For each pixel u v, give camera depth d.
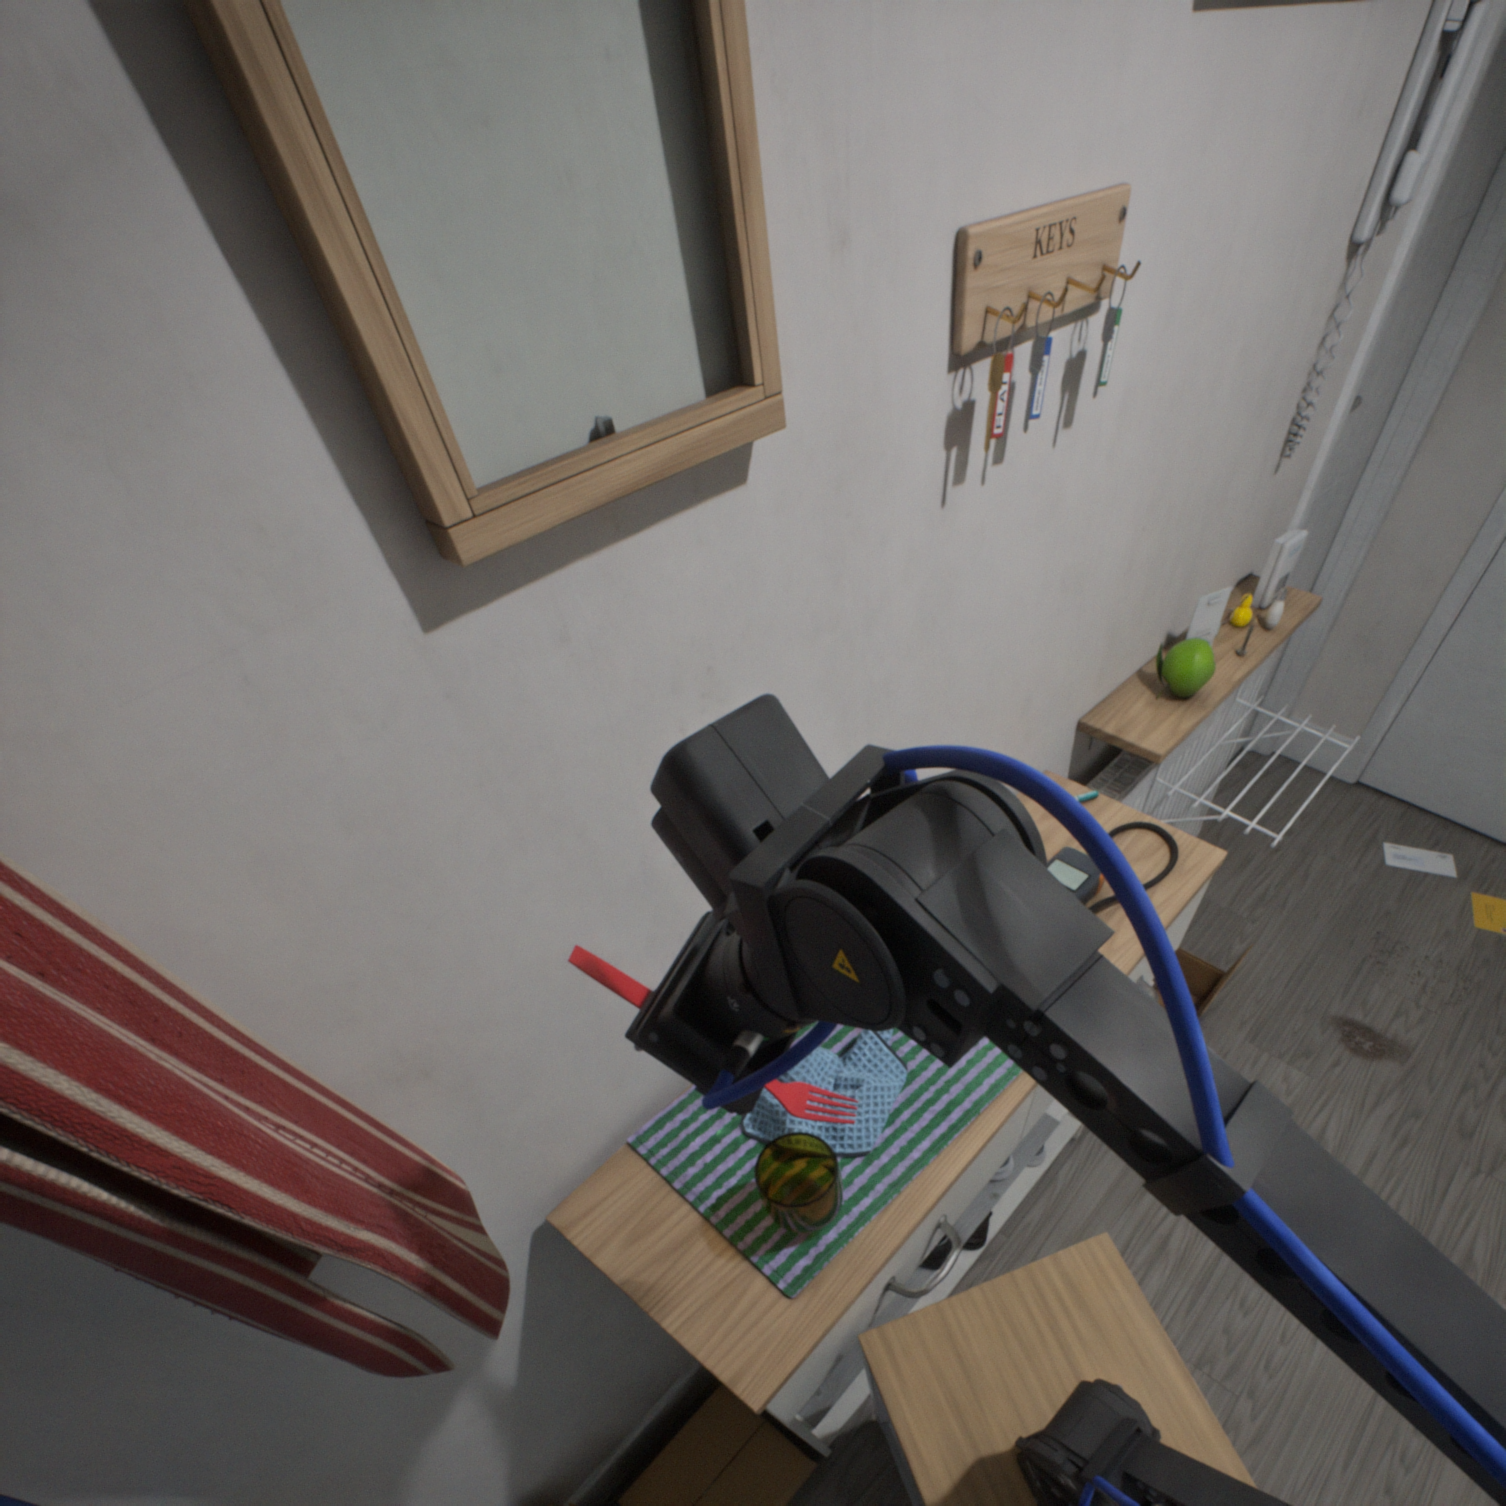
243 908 0.375
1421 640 1.969
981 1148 0.752
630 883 0.583
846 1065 0.770
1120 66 0.492
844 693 0.652
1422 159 0.819
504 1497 1.026
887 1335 0.750
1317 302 0.923
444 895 0.462
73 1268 0.404
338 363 0.288
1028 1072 0.239
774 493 0.481
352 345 0.278
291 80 0.224
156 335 0.248
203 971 0.376
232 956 0.384
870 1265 0.685
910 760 0.234
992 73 0.426
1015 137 0.463
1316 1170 0.208
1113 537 0.861
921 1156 0.736
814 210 0.396
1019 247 0.503
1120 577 0.933
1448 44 0.772
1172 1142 0.210
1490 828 2.199
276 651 0.327
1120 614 0.994
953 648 0.740
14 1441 0.429
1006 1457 0.691
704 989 0.343
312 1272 0.543
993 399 0.541
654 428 0.376
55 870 0.308
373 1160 0.447
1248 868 2.152
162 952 0.357
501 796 0.455
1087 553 0.836
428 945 0.473
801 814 0.236
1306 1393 1.418
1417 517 1.805
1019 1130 0.899
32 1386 0.420
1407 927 2.032
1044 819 0.996
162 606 0.289
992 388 0.534
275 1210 0.314
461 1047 0.541
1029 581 0.777
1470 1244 1.565
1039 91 0.456
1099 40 0.468
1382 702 2.135
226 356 0.264
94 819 0.309
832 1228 0.699
